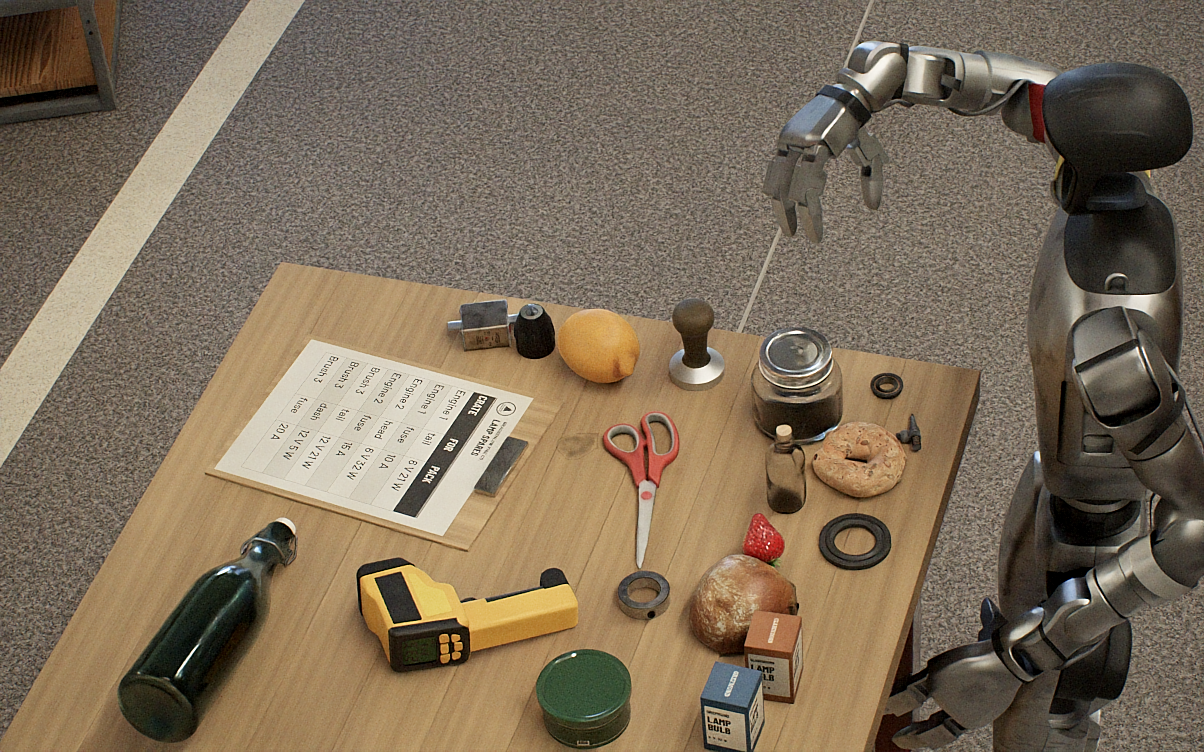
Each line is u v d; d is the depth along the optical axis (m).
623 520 2.620
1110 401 2.364
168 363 4.131
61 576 3.813
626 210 4.309
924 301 4.090
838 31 4.620
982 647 2.557
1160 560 2.448
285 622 2.558
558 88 4.564
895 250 4.183
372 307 2.884
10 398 4.103
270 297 2.910
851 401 2.715
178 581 2.609
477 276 4.220
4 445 4.026
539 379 2.778
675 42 4.634
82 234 4.385
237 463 2.718
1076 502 2.660
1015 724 2.726
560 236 4.275
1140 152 2.317
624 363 2.725
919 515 2.591
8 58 4.670
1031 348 2.511
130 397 4.081
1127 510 2.669
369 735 2.446
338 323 2.869
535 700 2.461
